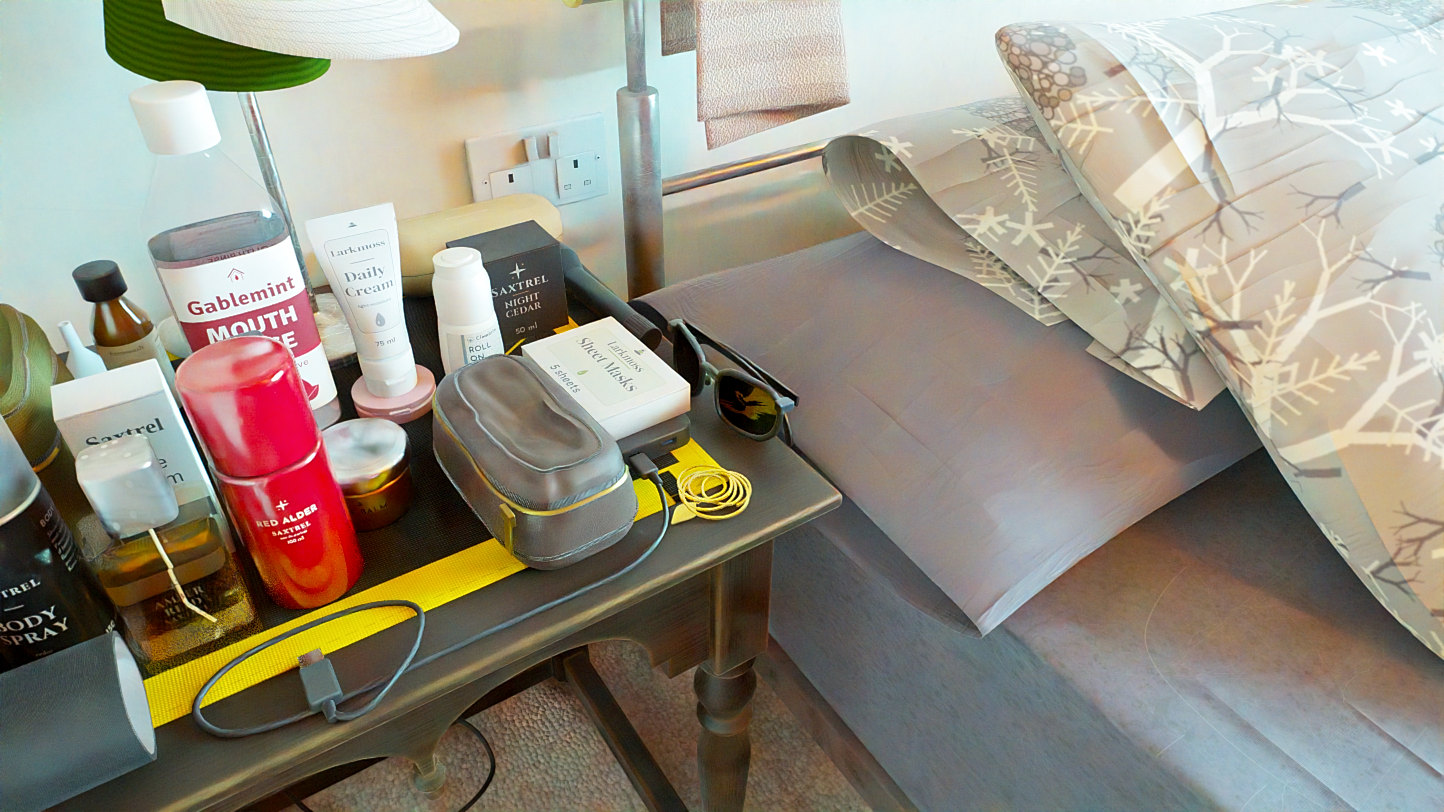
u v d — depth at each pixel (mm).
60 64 651
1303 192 654
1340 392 618
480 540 552
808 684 895
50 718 399
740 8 773
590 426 536
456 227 773
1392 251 643
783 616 905
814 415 717
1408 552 591
